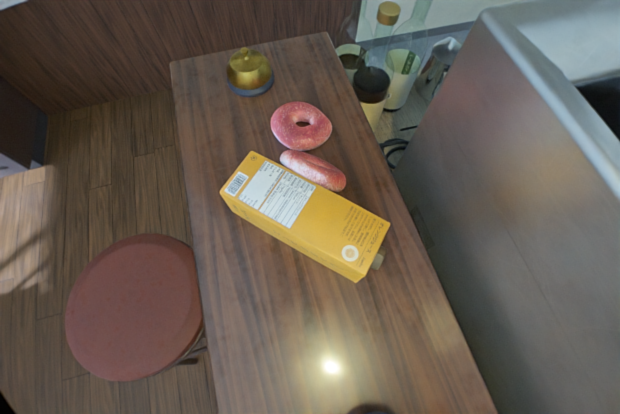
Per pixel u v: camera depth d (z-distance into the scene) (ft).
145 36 4.949
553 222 0.794
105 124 5.659
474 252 1.187
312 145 1.496
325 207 1.161
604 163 0.640
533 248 0.884
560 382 0.907
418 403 1.095
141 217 4.906
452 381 1.127
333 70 1.776
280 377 1.120
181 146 1.532
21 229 4.760
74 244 4.687
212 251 1.313
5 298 4.309
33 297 4.335
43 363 3.979
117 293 2.144
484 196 1.045
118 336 2.028
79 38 4.641
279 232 1.198
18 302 4.296
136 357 1.980
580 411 0.850
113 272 2.206
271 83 1.695
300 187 1.193
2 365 3.924
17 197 4.991
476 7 6.510
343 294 1.253
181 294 2.157
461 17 6.649
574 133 0.682
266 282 1.265
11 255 4.580
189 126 1.585
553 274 0.836
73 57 4.877
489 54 0.857
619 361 0.695
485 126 0.949
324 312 1.221
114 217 4.893
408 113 2.316
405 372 1.137
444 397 1.105
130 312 2.094
